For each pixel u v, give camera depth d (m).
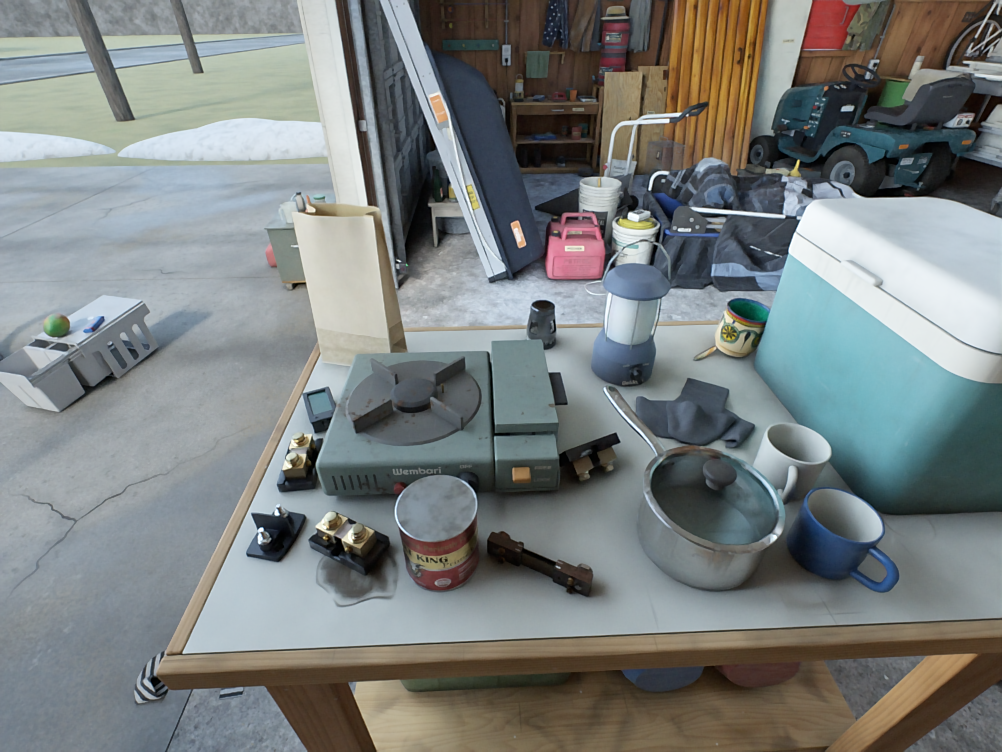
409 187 4.210
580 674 1.103
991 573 0.599
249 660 0.519
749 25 4.799
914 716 0.806
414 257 3.545
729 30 4.801
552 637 0.539
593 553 0.623
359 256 0.822
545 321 0.972
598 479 0.723
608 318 0.859
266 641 0.536
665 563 0.589
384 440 0.676
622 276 0.817
